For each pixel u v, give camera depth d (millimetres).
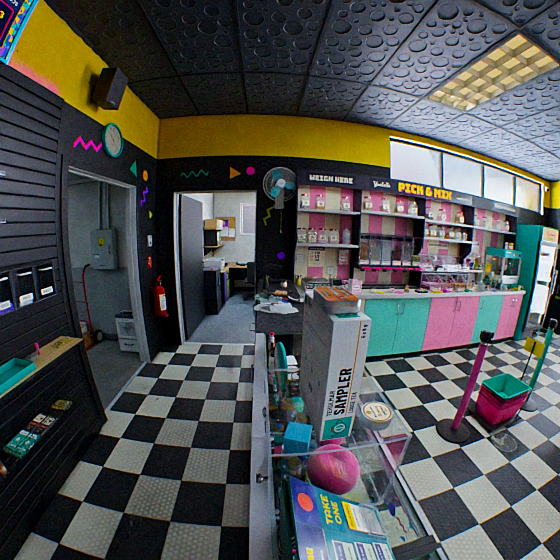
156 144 2583
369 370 2645
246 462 1428
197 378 2425
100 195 2675
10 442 656
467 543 683
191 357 2856
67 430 1137
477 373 1416
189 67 1616
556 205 3037
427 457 1358
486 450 1276
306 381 474
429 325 2775
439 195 2728
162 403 1959
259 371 1029
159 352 2898
